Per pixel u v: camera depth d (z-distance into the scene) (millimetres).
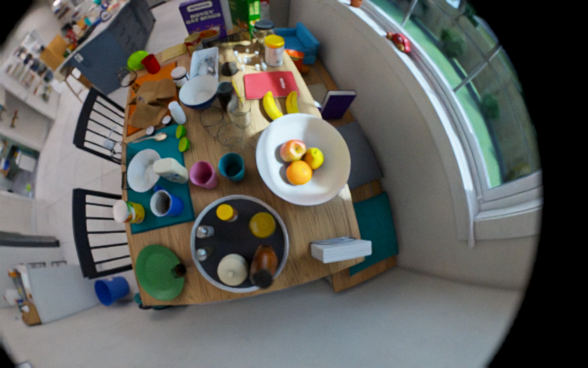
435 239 488
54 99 1766
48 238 1208
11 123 766
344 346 395
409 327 314
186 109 662
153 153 575
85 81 1599
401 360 211
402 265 735
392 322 390
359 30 534
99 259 1339
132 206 534
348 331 466
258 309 894
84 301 931
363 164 801
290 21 1128
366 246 417
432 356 144
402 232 730
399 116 579
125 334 639
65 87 2009
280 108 635
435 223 488
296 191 544
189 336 672
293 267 543
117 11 856
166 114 662
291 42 961
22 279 438
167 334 689
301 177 506
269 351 492
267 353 482
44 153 1713
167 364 434
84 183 1491
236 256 487
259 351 504
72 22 1197
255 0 478
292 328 618
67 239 1402
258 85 646
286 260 548
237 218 551
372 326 429
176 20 1917
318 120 524
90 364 285
